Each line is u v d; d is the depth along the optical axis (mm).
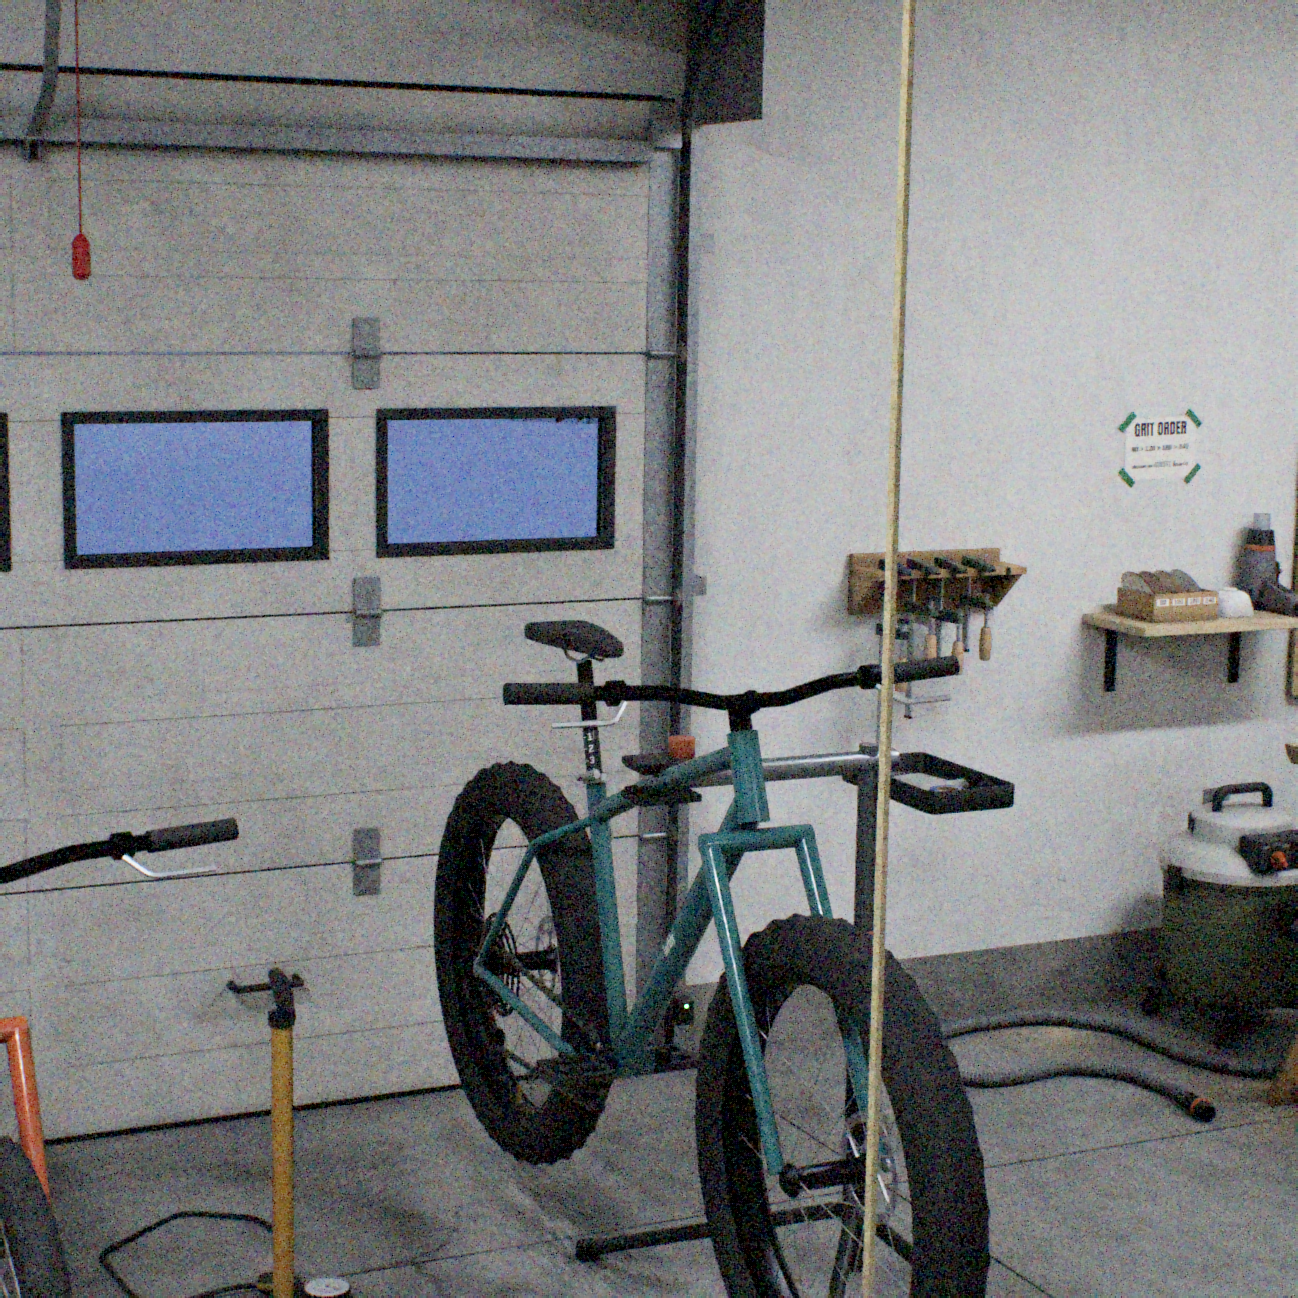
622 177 5218
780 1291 3621
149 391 4856
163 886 5021
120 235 4786
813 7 5408
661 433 5347
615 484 5320
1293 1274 4458
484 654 5247
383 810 5203
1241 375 6059
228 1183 4815
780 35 5384
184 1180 4826
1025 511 5846
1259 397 6093
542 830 4260
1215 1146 5107
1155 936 6204
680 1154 5011
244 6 4872
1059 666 5955
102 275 4781
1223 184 5950
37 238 4717
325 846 5159
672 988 3910
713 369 5436
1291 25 5966
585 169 5181
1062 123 5728
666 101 5284
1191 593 5845
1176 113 5861
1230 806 5889
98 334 4797
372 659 5140
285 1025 4126
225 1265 4422
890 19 5494
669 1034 5598
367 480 5077
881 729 1438
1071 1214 4726
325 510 5043
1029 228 5732
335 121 4935
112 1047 5023
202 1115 5131
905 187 1388
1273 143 5995
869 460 5641
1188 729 6153
